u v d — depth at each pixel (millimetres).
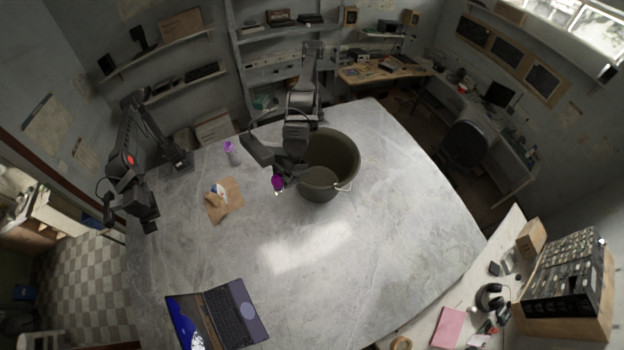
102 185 1012
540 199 1288
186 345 418
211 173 1003
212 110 1943
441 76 1920
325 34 1721
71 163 694
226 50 1484
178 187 955
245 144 429
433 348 571
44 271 1035
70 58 612
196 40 1271
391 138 1130
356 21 1549
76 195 695
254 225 846
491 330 504
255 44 1557
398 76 1791
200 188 951
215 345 508
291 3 1326
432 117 2608
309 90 443
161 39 1091
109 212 342
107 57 820
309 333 593
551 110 918
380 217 856
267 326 608
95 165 962
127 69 1098
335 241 803
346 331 592
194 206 894
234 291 673
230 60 1585
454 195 901
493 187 1886
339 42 1409
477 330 563
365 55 1832
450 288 738
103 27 687
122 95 1239
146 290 635
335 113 1253
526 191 1508
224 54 1508
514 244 796
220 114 1835
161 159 1677
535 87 968
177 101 1646
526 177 1482
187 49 1294
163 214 863
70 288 1059
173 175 979
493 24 1150
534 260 689
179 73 1433
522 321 458
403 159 1040
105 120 1155
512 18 820
